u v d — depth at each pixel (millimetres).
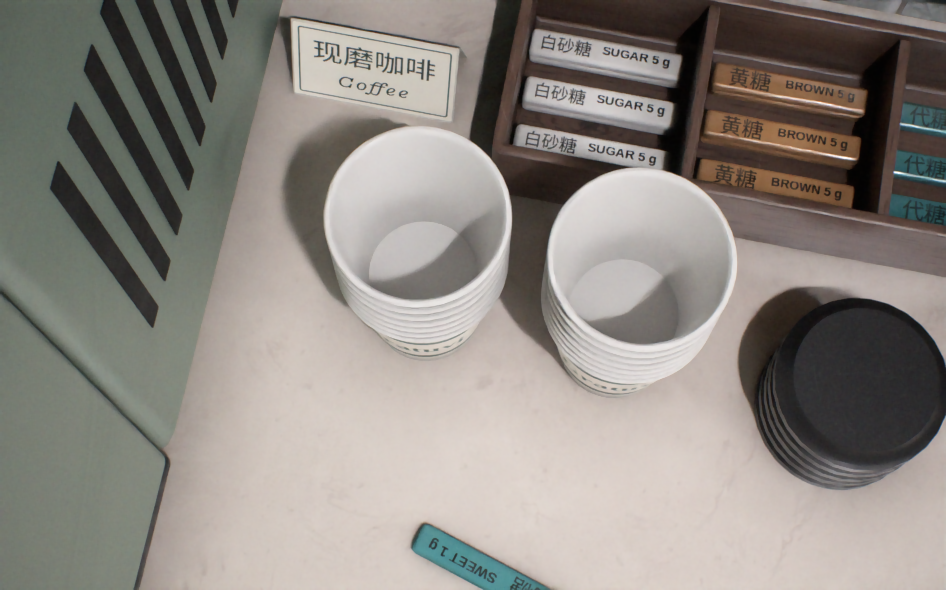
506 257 712
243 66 798
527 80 855
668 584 798
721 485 812
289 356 832
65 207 558
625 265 780
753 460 816
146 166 652
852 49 844
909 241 802
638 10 850
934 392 759
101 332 635
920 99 865
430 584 799
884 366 763
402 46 829
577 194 696
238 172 832
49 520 612
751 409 823
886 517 808
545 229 851
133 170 637
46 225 544
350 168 703
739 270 845
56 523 622
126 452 709
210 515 809
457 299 694
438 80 844
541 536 805
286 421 823
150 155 655
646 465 815
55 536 624
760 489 812
